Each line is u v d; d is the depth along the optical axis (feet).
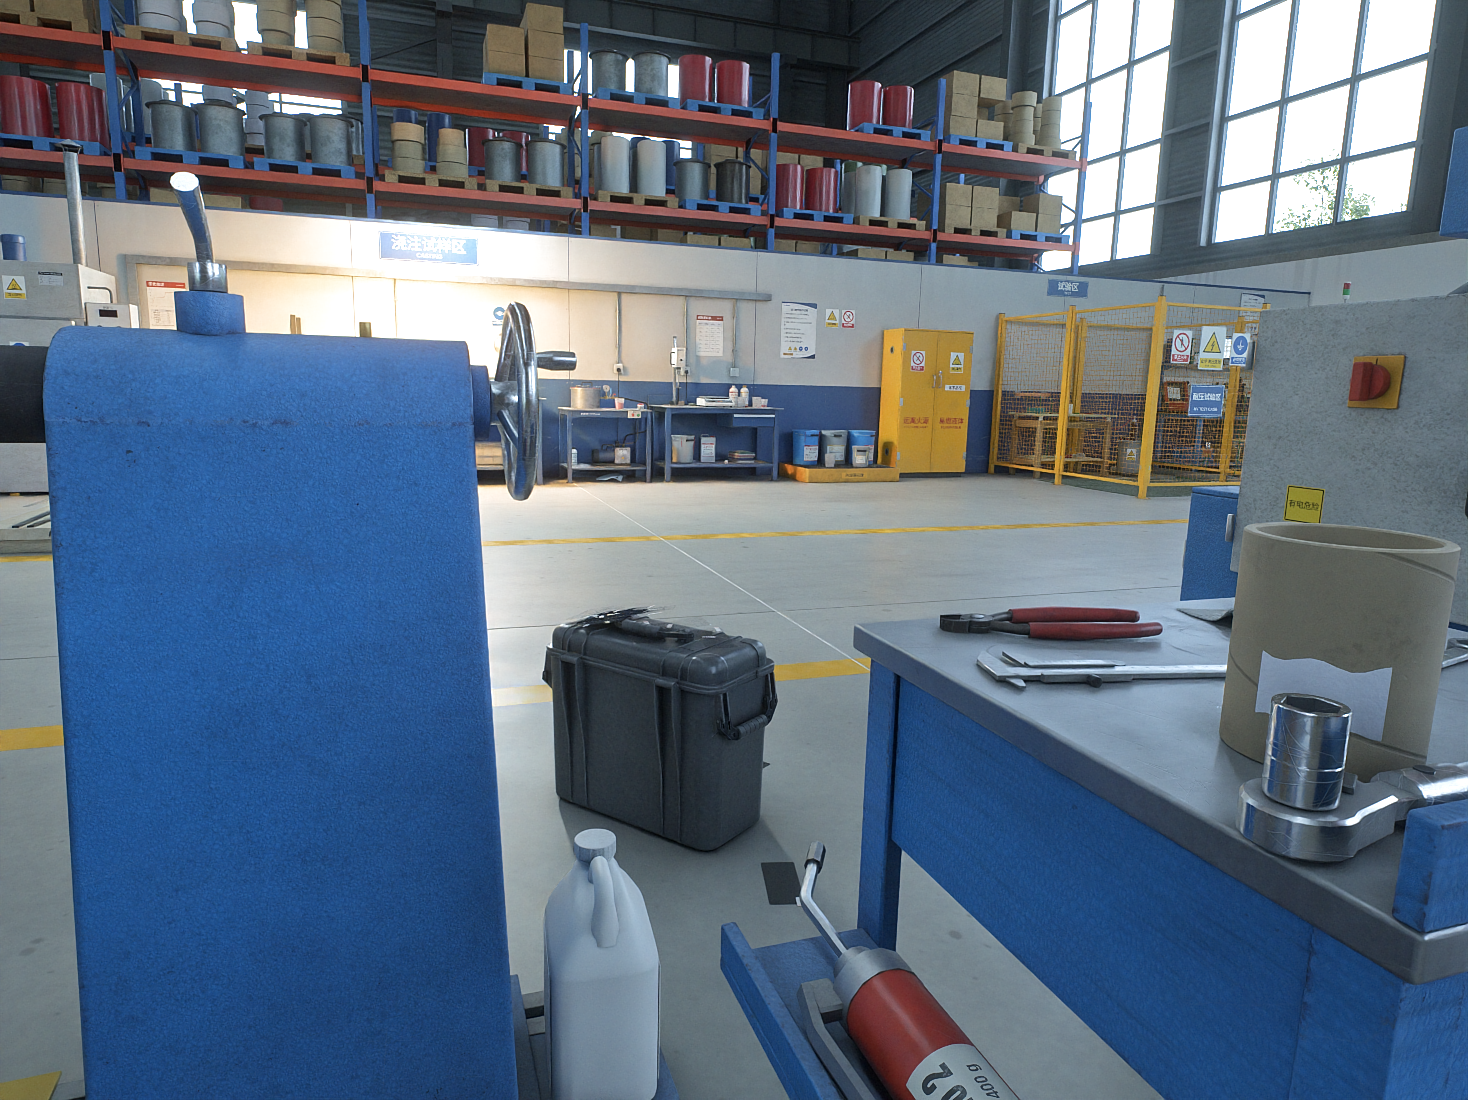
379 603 2.983
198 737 2.856
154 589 2.763
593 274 30.607
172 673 2.809
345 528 2.920
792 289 33.015
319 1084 3.119
